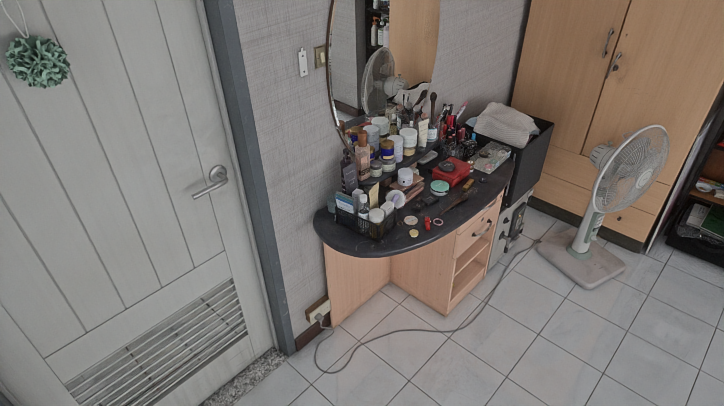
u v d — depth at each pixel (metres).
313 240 1.841
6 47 0.940
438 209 1.743
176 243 1.463
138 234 1.350
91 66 1.071
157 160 1.297
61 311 1.270
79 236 1.219
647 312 2.222
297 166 1.592
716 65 1.898
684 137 2.103
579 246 2.438
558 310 2.243
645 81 2.107
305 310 2.006
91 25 1.036
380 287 2.362
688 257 2.514
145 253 1.393
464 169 1.870
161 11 1.130
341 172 1.704
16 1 0.892
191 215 1.461
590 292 2.330
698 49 1.915
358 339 2.133
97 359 1.419
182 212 1.430
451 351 2.071
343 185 1.733
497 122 2.108
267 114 1.398
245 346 1.948
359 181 1.757
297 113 1.488
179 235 1.459
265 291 1.850
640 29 2.026
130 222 1.312
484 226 2.067
